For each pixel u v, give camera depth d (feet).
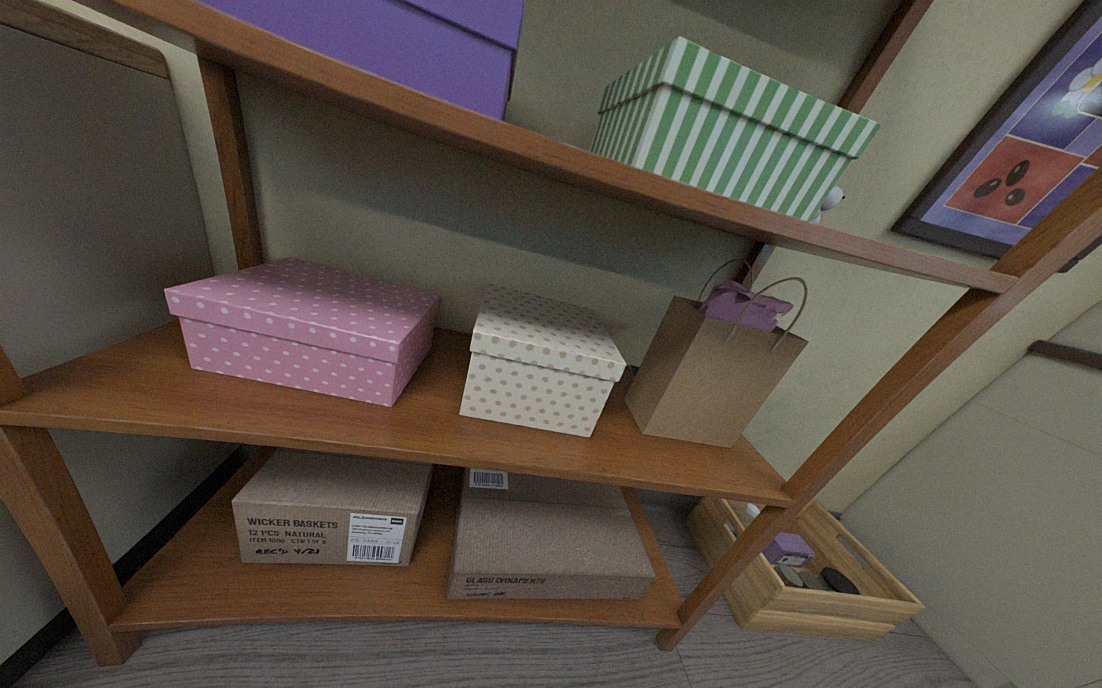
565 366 1.622
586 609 2.383
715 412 2.014
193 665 2.011
